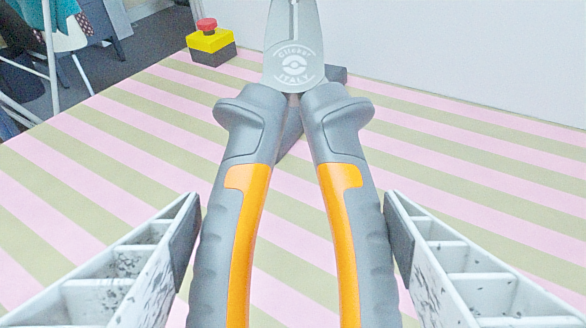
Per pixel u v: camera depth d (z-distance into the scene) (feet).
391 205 0.428
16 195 1.692
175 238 0.360
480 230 1.378
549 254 1.284
